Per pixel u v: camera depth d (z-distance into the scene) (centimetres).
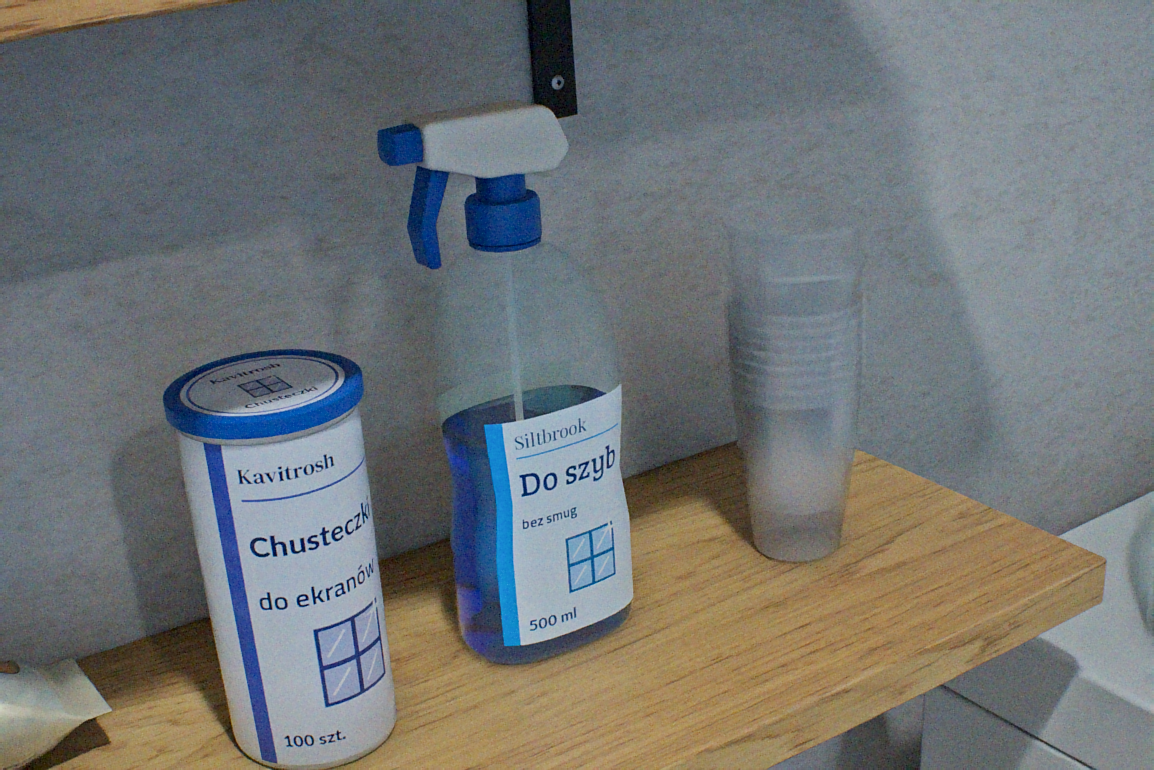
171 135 73.6
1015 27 101.9
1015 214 107.0
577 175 86.7
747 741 69.4
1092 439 119.3
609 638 77.3
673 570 83.3
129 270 74.4
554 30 82.4
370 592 67.4
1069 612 80.3
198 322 77.2
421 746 69.7
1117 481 122.9
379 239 81.3
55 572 76.7
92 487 76.6
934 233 103.1
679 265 92.3
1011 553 82.2
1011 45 102.2
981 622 76.3
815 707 71.2
